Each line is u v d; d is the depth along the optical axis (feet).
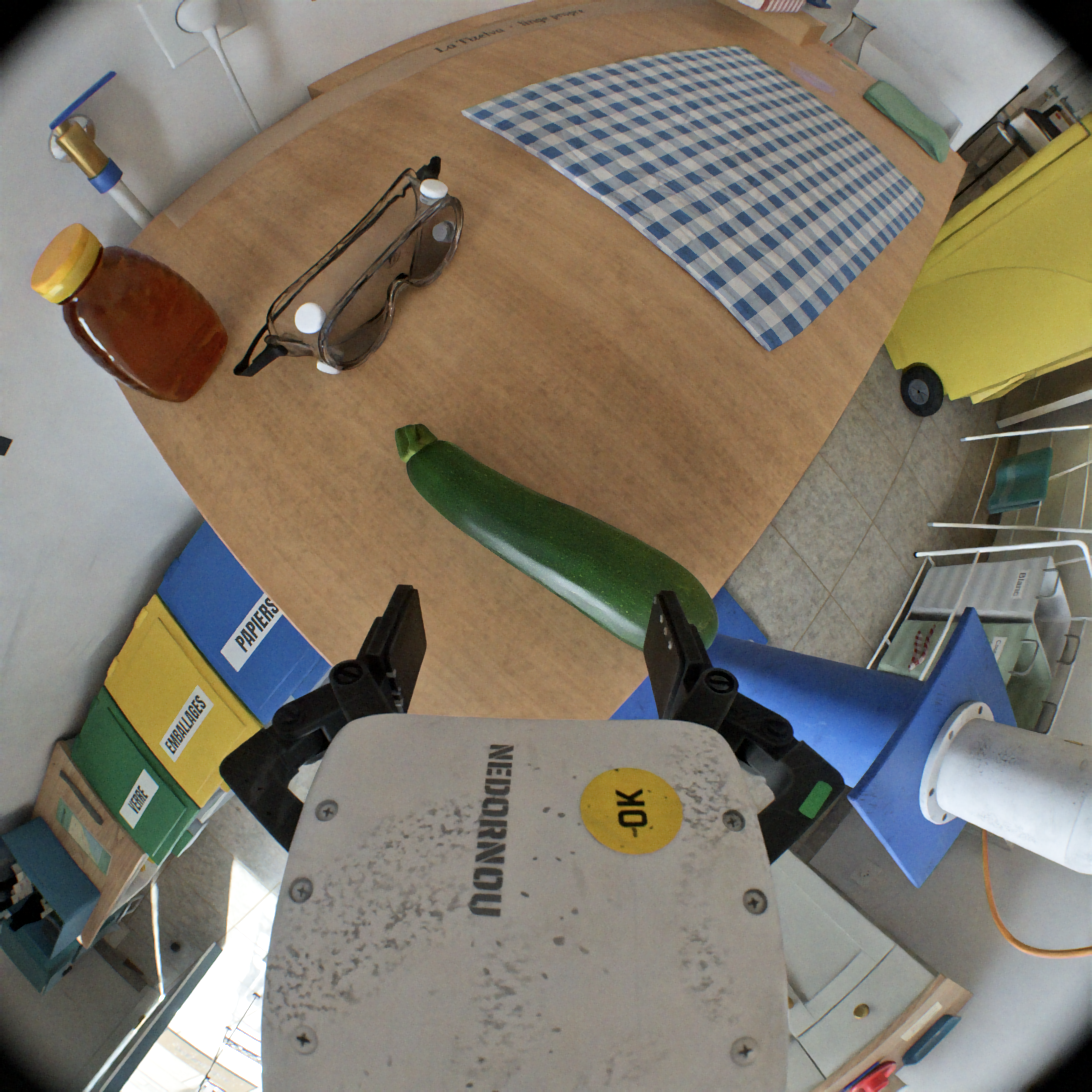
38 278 0.310
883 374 4.283
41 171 0.388
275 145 0.835
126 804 1.931
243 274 0.809
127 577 2.015
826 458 4.103
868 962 1.573
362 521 0.803
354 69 0.877
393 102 0.874
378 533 0.804
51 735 1.849
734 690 0.374
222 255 0.806
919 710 0.878
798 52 1.105
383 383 0.821
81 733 1.949
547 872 0.207
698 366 0.878
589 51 0.954
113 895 1.821
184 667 2.065
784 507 4.017
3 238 0.418
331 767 0.271
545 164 0.889
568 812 0.244
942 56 1.491
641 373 0.865
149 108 0.524
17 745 1.486
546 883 0.200
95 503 1.477
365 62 0.883
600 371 0.858
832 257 0.934
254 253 0.814
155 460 1.718
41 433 0.983
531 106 0.888
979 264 2.442
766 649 2.085
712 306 0.893
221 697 2.099
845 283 0.936
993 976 1.053
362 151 0.854
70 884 1.588
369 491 0.807
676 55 0.968
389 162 0.857
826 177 0.972
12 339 0.656
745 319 0.881
